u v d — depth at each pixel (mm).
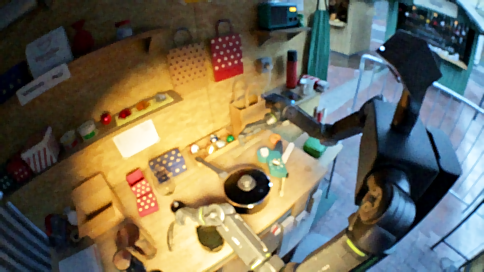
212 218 564
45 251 639
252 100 1127
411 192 342
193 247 658
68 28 470
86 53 474
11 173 412
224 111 1158
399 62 268
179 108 964
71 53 481
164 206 806
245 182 708
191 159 1027
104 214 645
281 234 878
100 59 616
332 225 1514
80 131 590
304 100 1176
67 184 720
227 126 1231
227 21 813
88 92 642
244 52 1038
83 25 455
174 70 817
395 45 297
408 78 275
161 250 646
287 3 913
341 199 1702
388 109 463
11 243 401
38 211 635
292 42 1222
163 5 662
